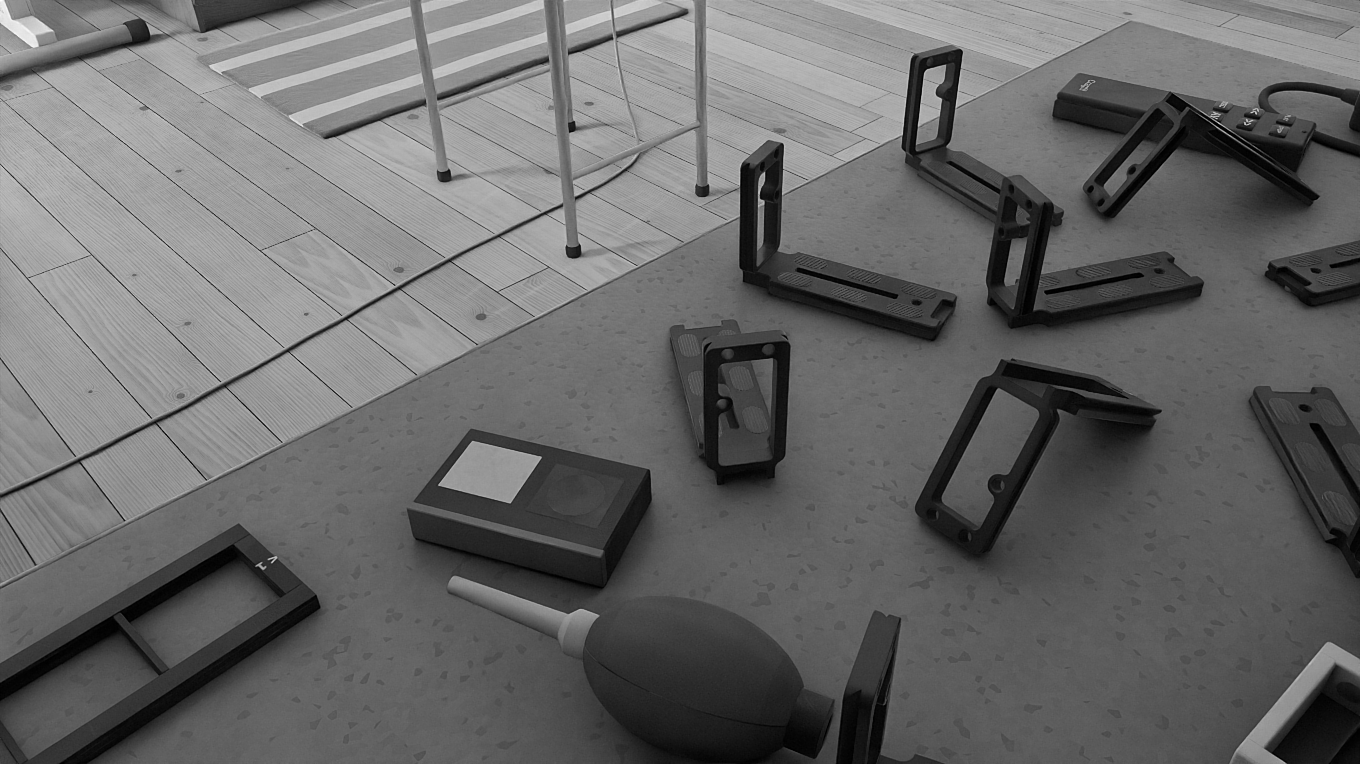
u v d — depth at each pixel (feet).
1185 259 2.204
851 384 1.904
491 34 9.972
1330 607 1.496
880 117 8.467
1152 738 1.341
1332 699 1.337
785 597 1.528
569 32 9.942
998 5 10.372
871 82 9.000
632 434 1.810
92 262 6.986
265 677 1.438
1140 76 2.929
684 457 1.763
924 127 2.708
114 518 5.148
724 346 1.553
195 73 9.429
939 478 1.609
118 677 1.443
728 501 1.681
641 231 7.160
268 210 7.481
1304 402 1.793
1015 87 2.888
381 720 1.382
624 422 1.835
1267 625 1.474
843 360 1.959
